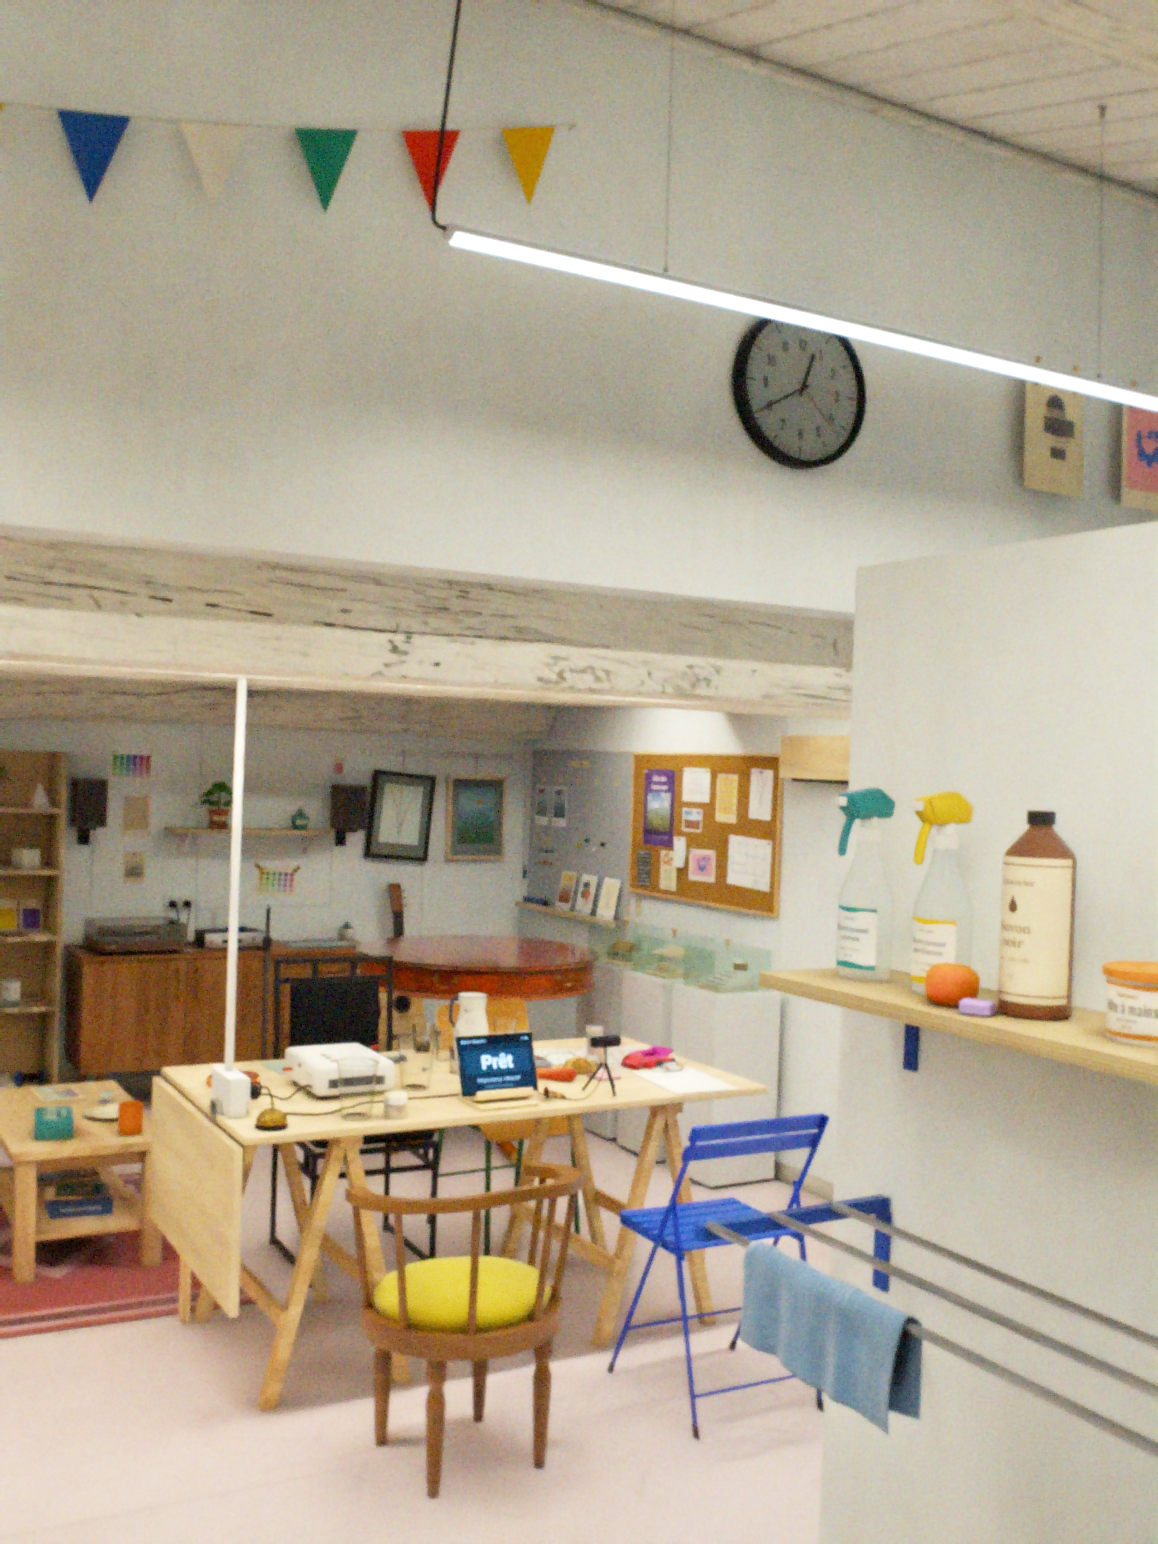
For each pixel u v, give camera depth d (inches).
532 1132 186.96
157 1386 147.02
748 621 132.44
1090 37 76.96
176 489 100.83
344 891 294.36
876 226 132.09
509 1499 126.97
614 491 118.52
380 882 298.22
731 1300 177.81
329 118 105.93
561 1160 239.20
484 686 121.88
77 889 268.20
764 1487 130.61
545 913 304.14
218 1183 141.66
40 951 264.64
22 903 262.68
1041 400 140.39
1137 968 57.76
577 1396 148.86
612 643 125.26
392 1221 204.09
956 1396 71.40
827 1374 61.59
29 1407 140.68
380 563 109.22
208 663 108.27
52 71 96.12
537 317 114.78
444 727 292.22
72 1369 150.06
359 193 107.20
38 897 264.37
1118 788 64.22
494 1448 136.62
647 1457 135.84
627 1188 224.44
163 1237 192.55
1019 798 69.35
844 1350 60.59
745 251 124.78
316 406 105.82
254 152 103.18
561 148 115.65
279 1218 203.36
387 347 108.50
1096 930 65.02
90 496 97.93
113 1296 170.63
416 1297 129.93
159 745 275.44
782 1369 157.31
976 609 72.25
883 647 78.25
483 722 295.93
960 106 124.68
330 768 292.55
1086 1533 63.93
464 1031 180.95
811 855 227.84
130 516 99.29
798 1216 73.15
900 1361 59.35
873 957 71.52
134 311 99.18
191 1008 262.86
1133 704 63.64
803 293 127.96
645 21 112.06
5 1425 136.55
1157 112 116.31
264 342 103.80
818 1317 62.10
